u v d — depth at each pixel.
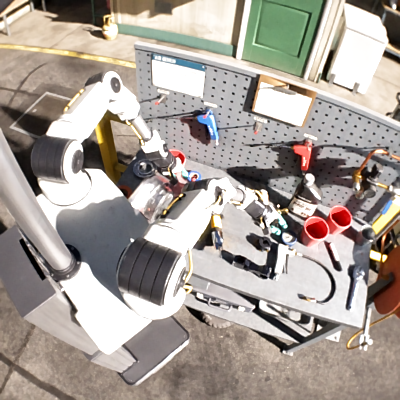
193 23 3.455
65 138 0.660
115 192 0.772
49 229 0.521
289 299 1.140
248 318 1.631
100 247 0.685
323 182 1.291
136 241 0.536
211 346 1.805
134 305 0.560
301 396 1.632
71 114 0.696
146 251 0.521
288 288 1.165
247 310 1.617
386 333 1.872
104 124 1.672
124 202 0.757
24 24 4.153
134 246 0.525
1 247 0.563
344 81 3.426
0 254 0.554
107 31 3.617
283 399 1.622
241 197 0.961
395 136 0.976
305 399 1.620
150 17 3.553
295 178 1.337
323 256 1.253
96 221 0.721
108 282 0.640
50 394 1.512
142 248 0.527
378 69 3.998
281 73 3.534
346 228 1.340
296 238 1.259
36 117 2.822
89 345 0.846
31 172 2.441
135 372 1.464
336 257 1.235
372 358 1.768
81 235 0.697
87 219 0.722
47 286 0.531
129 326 0.593
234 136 1.278
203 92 1.157
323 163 1.237
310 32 3.028
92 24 4.048
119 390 1.596
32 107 2.908
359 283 1.189
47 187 0.691
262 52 3.454
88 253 0.674
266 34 3.253
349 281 1.193
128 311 0.609
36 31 3.961
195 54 1.045
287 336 1.581
